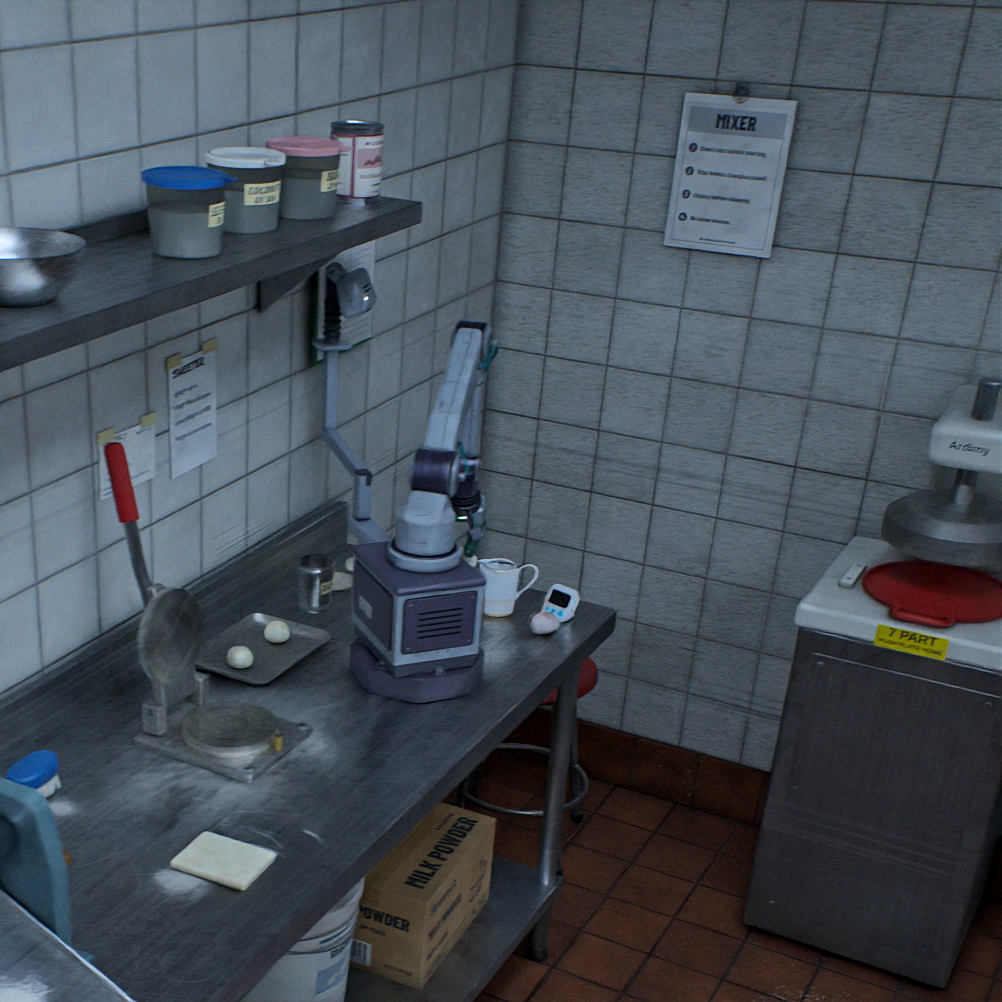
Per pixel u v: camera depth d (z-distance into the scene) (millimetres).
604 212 3508
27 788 1910
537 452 3817
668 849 3808
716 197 3360
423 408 3534
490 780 4071
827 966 3423
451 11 3165
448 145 3303
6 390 2303
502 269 3680
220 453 2848
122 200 2422
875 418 3390
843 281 3315
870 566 3316
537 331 3696
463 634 2661
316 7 2746
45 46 2196
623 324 3585
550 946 3453
